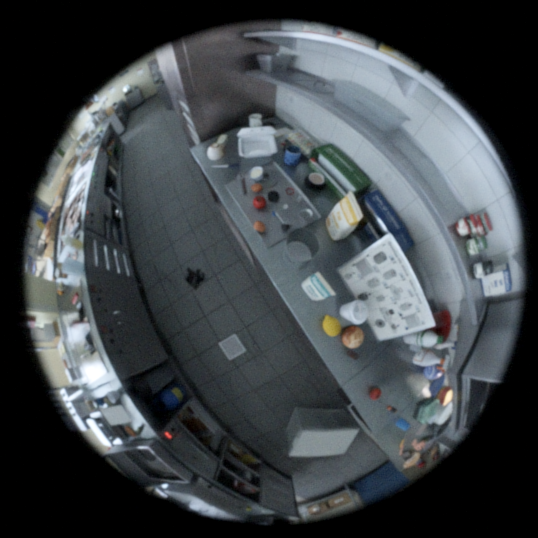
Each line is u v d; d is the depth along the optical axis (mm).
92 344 720
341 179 820
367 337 738
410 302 556
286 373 1519
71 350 578
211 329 1575
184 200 1838
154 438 545
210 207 1826
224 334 1572
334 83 458
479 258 327
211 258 1711
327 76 443
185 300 1616
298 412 1341
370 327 748
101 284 926
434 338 523
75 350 589
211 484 466
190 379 1452
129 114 2630
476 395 188
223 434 1203
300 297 765
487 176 163
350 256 813
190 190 1869
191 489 315
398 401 658
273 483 853
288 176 893
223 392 1446
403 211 696
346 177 761
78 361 573
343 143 760
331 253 812
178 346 1518
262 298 1655
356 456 1236
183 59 263
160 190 1867
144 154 2039
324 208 859
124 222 1736
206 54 296
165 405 948
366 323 751
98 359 617
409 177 368
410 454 448
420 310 526
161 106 2516
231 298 1643
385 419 632
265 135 912
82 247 770
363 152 691
